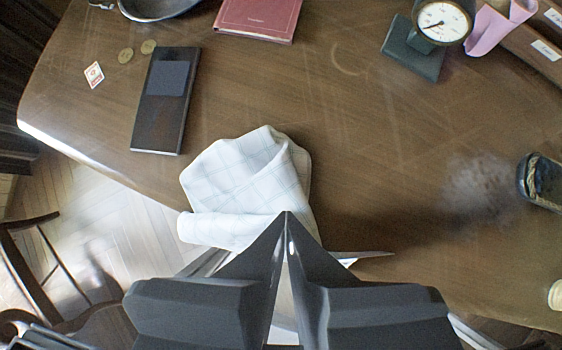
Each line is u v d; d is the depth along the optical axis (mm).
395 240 282
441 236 281
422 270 277
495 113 294
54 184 1079
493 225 280
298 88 300
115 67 308
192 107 300
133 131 290
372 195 287
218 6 313
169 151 286
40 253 1047
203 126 297
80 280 1033
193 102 300
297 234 98
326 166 291
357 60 302
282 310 1012
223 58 305
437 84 298
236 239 204
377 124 294
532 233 276
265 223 147
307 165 285
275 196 272
